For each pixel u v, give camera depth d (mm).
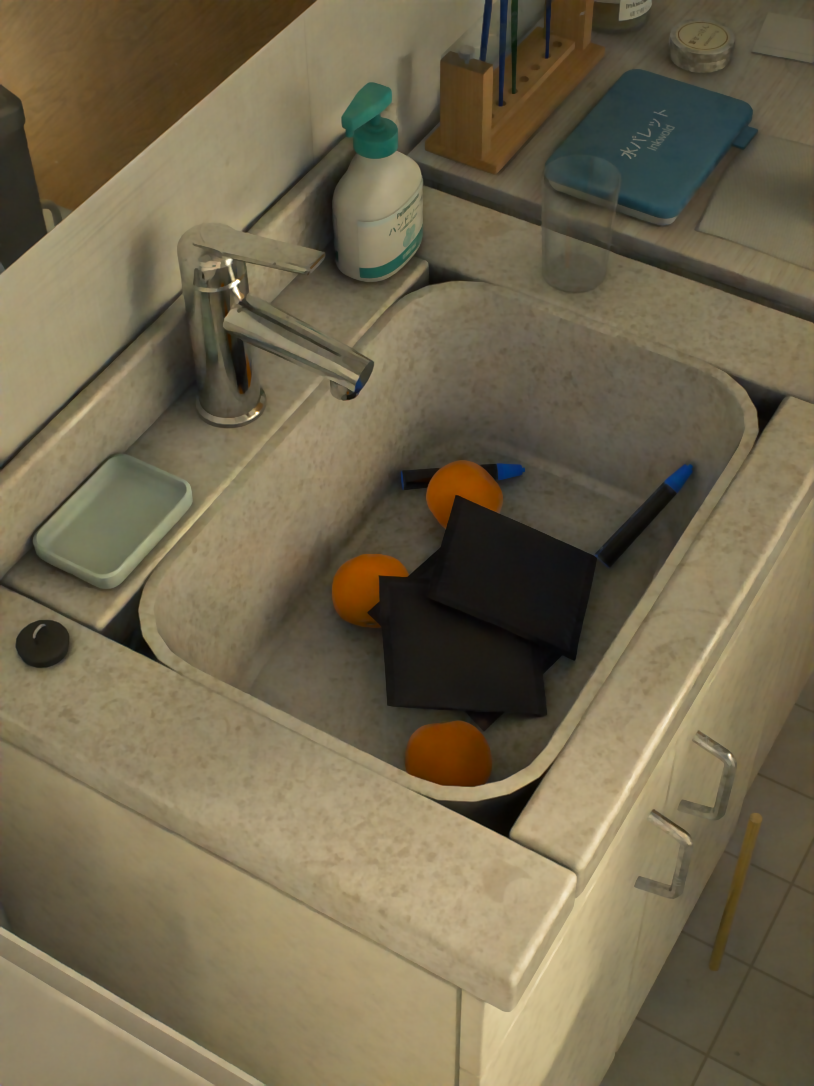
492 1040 999
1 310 1002
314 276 1286
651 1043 1684
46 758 1028
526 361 1294
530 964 911
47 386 1076
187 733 1005
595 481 1317
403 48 1331
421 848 950
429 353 1300
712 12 1528
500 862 944
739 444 1165
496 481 1324
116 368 1117
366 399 1252
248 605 1184
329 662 1207
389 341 1261
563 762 988
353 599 1188
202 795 975
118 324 1122
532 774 985
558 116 1423
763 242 1306
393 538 1285
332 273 1288
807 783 1887
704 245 1306
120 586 1082
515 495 1314
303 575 1236
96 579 1069
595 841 953
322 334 1094
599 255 1299
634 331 1241
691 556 1093
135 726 1008
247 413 1177
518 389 1312
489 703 1160
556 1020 1188
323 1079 1165
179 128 1094
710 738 1236
